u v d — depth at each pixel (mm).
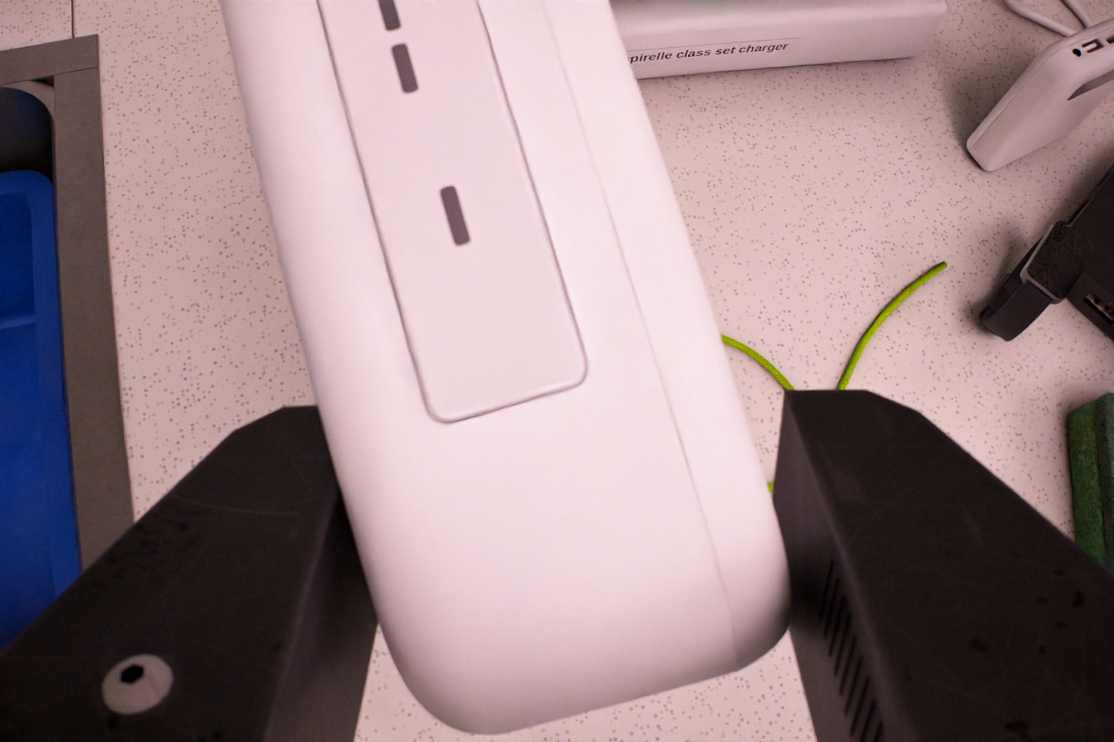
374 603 96
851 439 103
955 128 530
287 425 109
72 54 481
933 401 460
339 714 94
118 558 90
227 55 492
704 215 486
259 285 443
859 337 469
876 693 77
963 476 96
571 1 98
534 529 91
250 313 438
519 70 96
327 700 90
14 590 541
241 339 432
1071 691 72
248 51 99
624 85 98
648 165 97
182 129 472
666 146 500
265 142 98
